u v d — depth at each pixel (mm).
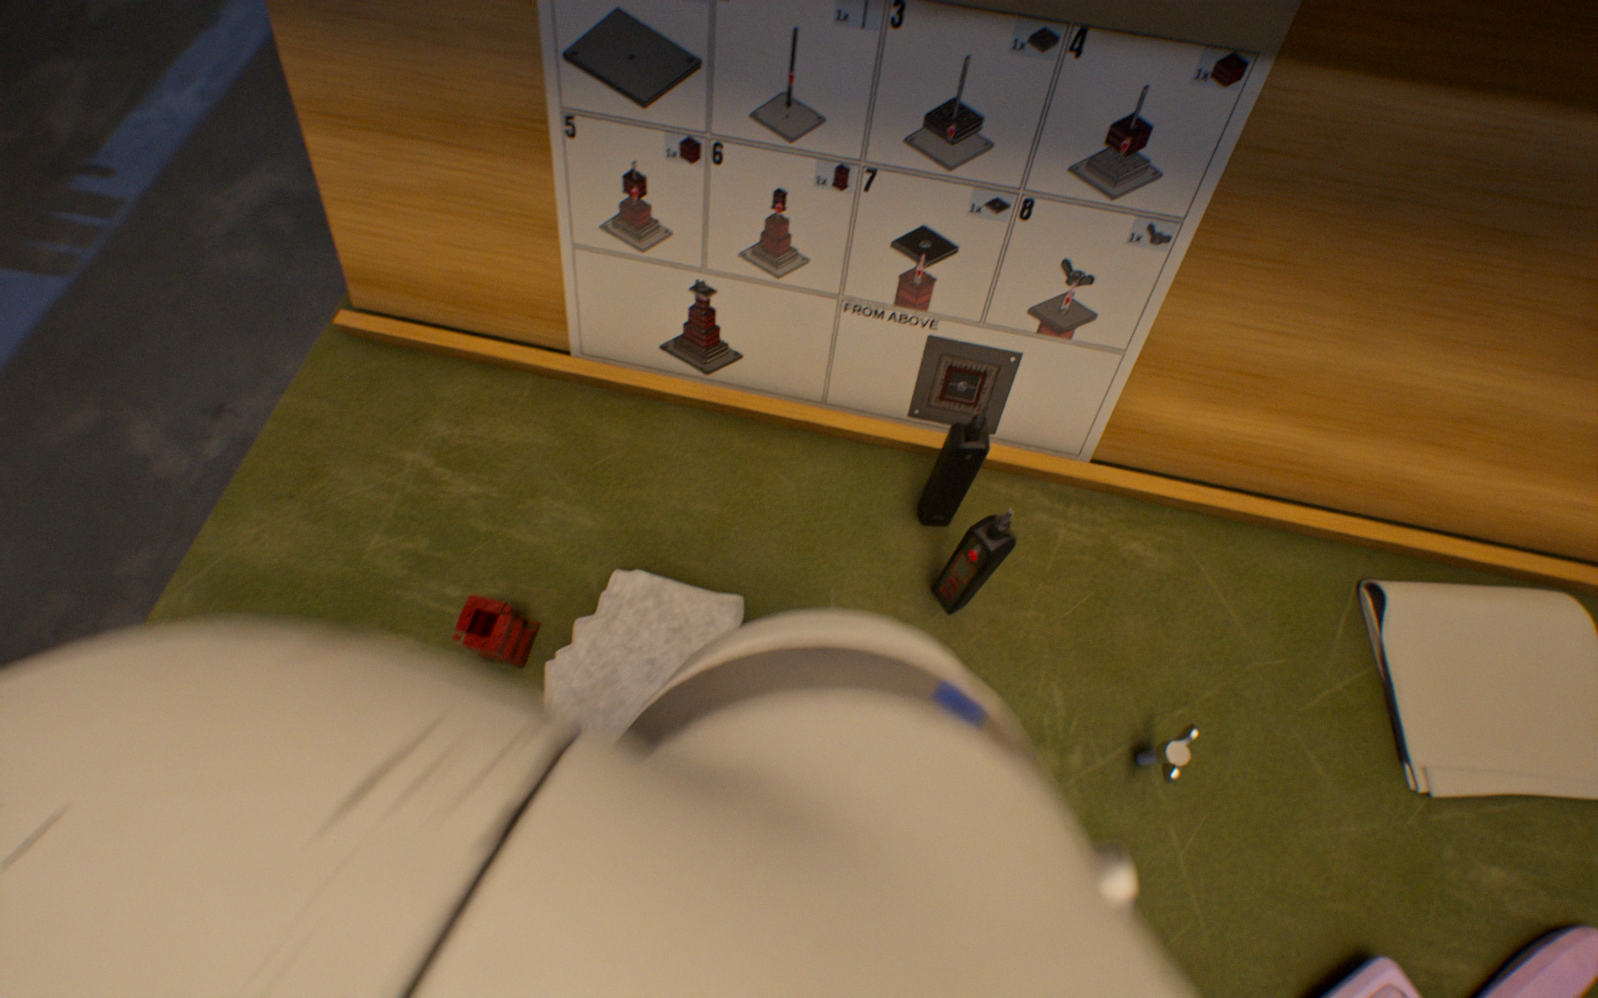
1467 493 502
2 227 1728
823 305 508
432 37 450
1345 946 422
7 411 1528
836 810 66
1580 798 457
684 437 551
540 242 521
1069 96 405
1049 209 442
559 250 522
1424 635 486
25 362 1577
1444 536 511
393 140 496
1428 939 424
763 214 477
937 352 513
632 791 53
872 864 58
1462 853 443
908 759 78
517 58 448
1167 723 471
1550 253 407
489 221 519
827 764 75
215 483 1469
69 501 1448
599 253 517
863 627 150
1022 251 460
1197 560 517
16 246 1705
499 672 478
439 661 480
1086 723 471
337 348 578
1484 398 462
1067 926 61
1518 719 466
